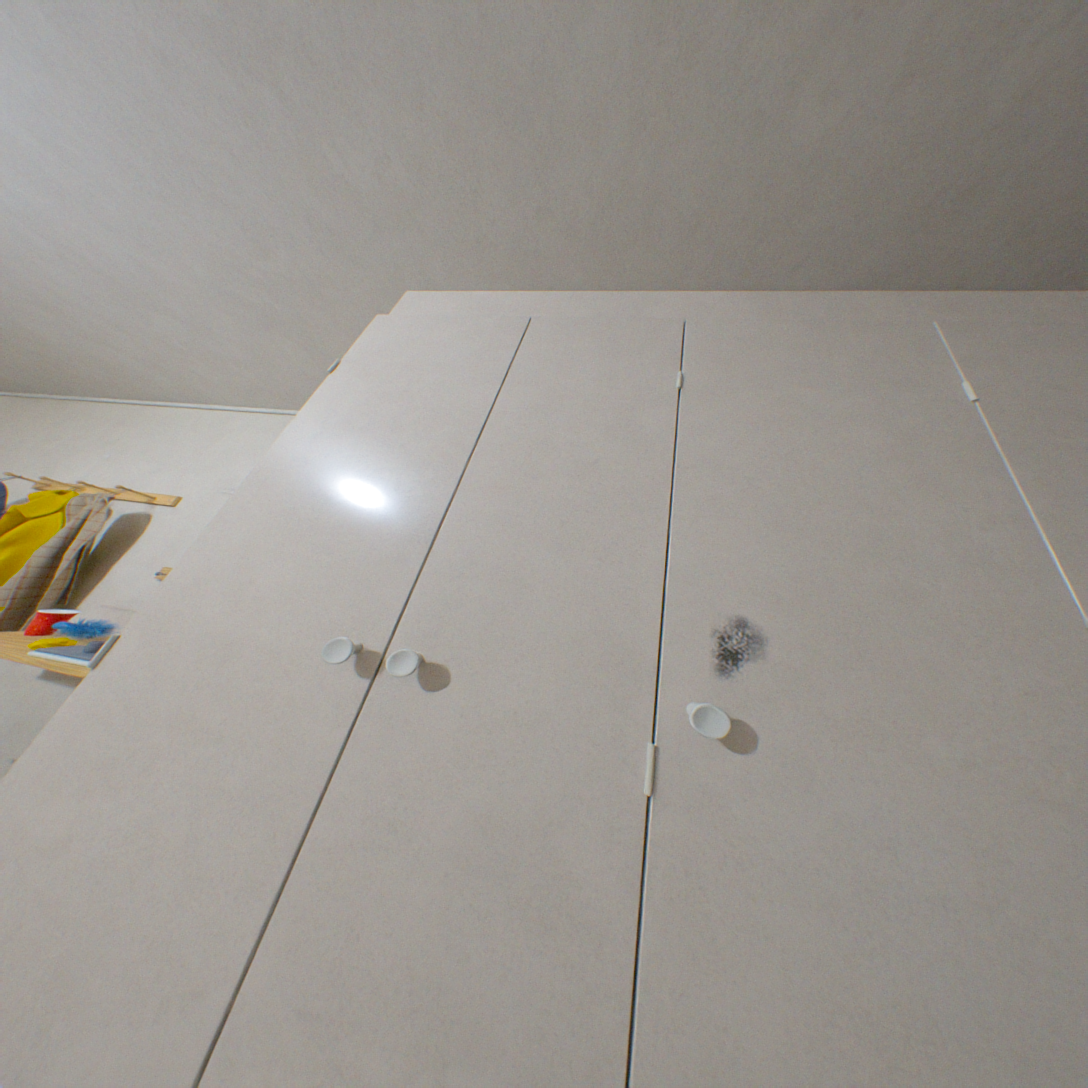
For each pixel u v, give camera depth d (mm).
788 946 237
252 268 781
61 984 258
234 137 546
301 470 500
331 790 304
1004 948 228
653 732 312
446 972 245
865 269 597
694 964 237
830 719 298
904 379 487
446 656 352
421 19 406
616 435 481
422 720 325
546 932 250
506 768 301
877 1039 215
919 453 424
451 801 293
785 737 295
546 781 294
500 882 265
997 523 372
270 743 327
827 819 267
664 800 281
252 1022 241
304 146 544
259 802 304
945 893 243
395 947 253
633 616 356
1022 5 343
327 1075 227
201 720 342
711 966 235
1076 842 249
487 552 408
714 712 285
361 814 294
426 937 254
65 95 525
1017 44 364
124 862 291
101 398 1592
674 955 239
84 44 468
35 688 958
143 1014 247
